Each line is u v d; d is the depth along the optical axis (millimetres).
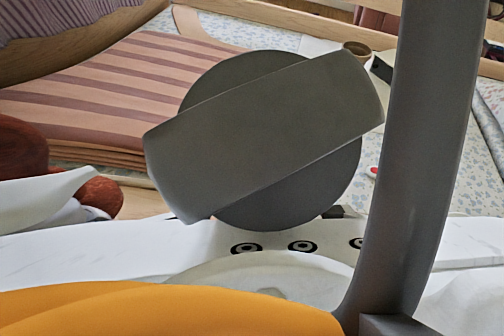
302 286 51
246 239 90
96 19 915
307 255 56
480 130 1194
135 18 1088
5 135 230
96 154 610
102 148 602
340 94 68
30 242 85
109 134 616
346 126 67
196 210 58
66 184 209
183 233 89
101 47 964
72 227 91
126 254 76
